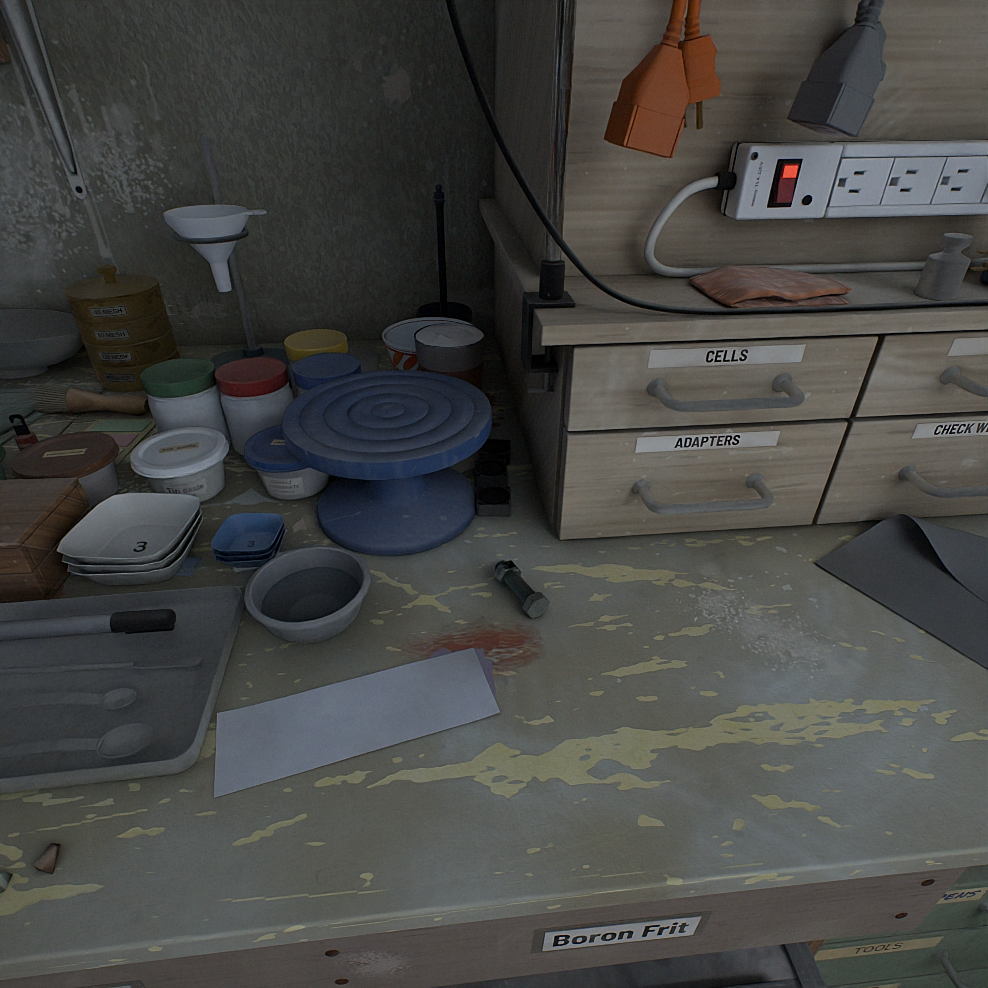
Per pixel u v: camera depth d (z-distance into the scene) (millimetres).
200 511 537
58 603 471
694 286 518
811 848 337
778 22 456
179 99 785
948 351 486
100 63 758
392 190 866
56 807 355
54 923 307
